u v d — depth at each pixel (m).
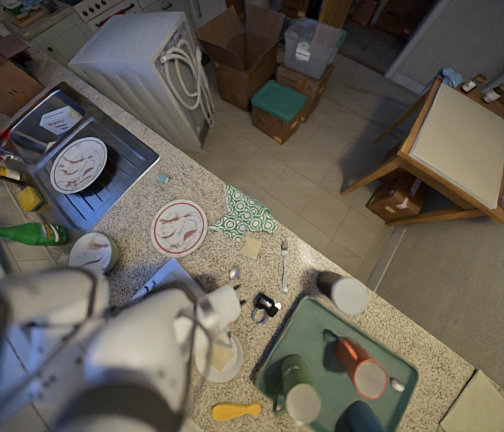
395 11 1.950
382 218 1.392
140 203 0.498
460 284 0.699
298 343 0.390
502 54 1.150
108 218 0.485
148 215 0.487
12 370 0.234
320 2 1.674
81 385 0.160
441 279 0.792
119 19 0.881
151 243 0.464
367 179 1.087
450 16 1.181
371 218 1.408
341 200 1.453
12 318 0.086
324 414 0.348
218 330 0.246
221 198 0.502
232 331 0.404
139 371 0.118
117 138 0.569
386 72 1.898
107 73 0.823
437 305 0.733
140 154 0.544
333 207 1.435
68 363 0.153
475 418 0.337
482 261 0.671
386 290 1.062
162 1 1.370
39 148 0.707
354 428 0.311
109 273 0.441
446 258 0.835
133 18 0.875
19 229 0.356
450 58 1.406
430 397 0.358
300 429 0.345
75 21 1.016
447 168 0.692
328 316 0.407
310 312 0.409
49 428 0.073
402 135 1.659
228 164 1.552
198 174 0.525
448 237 0.897
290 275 0.442
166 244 0.451
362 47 2.086
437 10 1.196
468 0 1.045
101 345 0.119
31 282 0.110
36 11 0.906
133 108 1.101
